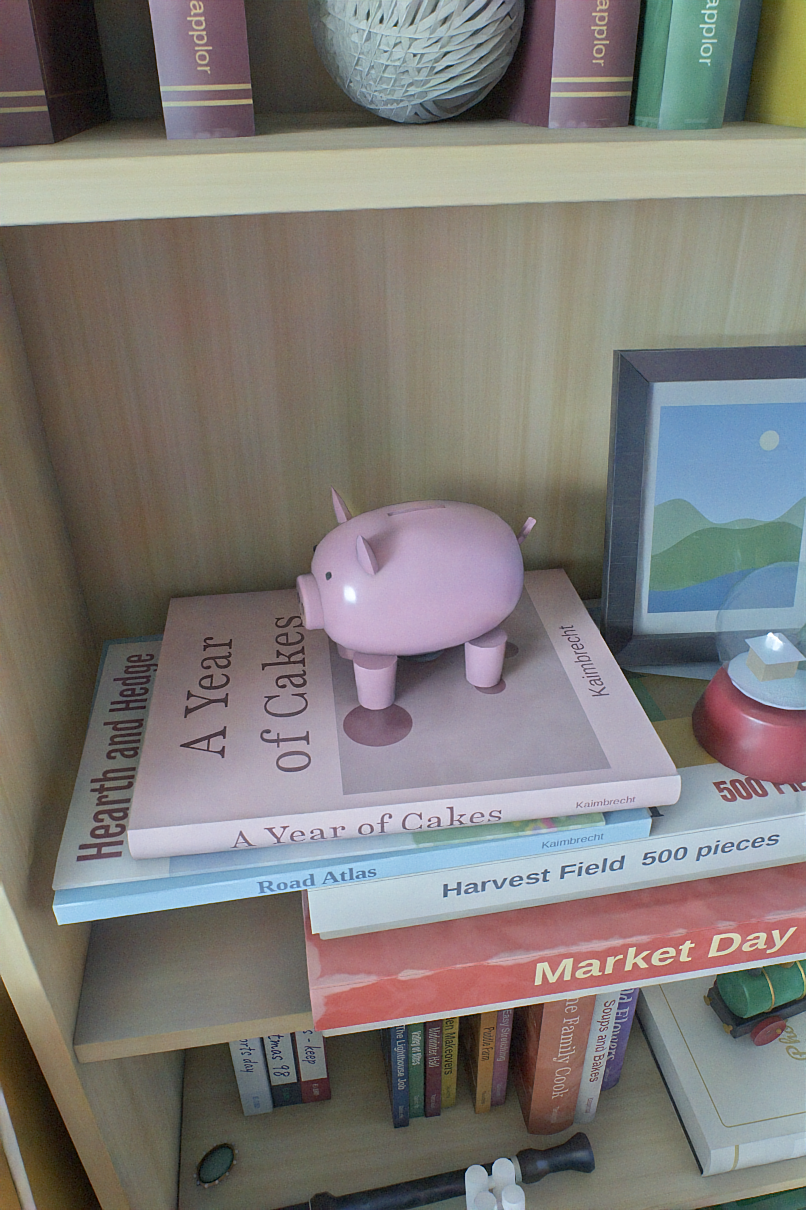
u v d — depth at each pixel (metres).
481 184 0.283
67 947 0.494
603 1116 0.782
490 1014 0.706
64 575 0.571
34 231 0.494
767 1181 0.732
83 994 0.509
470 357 0.574
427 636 0.485
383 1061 0.829
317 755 0.476
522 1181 0.723
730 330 0.592
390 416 0.586
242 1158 0.756
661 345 0.590
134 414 0.558
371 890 0.457
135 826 0.434
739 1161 0.720
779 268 0.574
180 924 0.550
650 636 0.599
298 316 0.543
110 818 0.467
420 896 0.466
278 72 0.473
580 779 0.458
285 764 0.470
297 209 0.279
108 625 0.636
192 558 0.618
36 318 0.519
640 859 0.483
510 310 0.561
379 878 0.454
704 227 0.553
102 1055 0.490
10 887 0.411
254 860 0.444
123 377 0.545
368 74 0.343
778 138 0.291
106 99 0.451
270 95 0.478
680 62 0.316
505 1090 0.780
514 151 0.280
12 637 0.452
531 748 0.478
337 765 0.469
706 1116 0.736
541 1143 0.763
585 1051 0.713
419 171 0.278
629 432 0.550
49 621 0.525
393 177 0.278
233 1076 0.819
